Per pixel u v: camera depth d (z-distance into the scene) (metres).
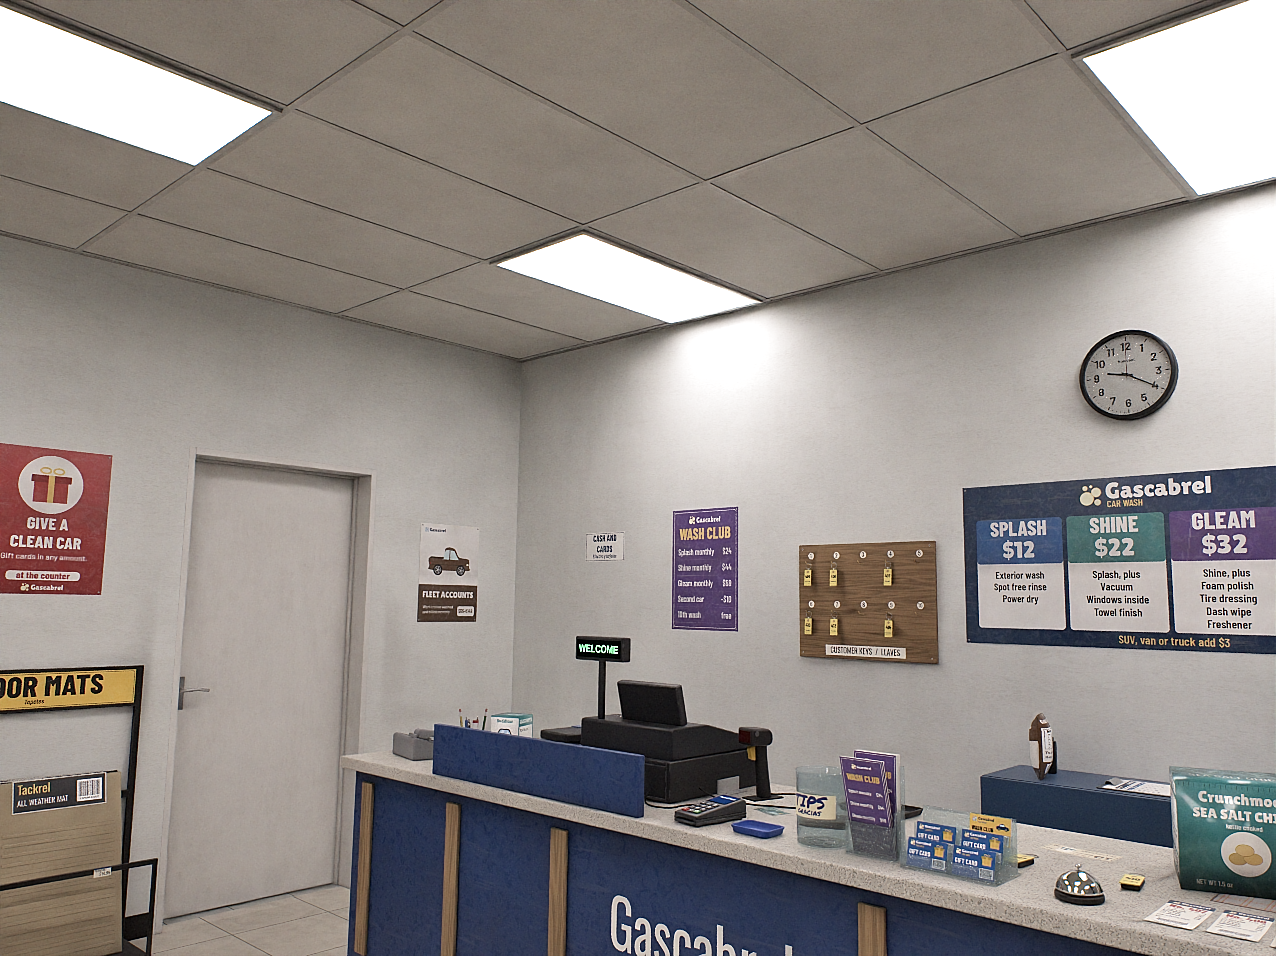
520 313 5.004
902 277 4.284
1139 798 3.112
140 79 2.763
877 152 3.176
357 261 4.269
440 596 5.444
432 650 5.382
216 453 4.586
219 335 4.638
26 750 3.933
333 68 2.720
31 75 2.750
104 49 2.614
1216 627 3.331
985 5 2.394
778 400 4.669
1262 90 2.737
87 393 4.197
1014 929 1.812
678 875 2.356
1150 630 3.469
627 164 3.289
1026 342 3.879
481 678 5.611
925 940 1.925
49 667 4.015
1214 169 3.230
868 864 2.019
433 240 4.007
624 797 2.456
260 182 3.472
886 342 4.305
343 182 3.462
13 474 3.970
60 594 4.064
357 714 5.047
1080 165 3.249
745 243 3.992
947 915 1.901
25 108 2.937
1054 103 2.853
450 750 2.951
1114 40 2.519
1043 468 3.784
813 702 4.372
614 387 5.436
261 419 4.760
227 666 4.708
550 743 2.658
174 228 3.917
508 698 5.743
